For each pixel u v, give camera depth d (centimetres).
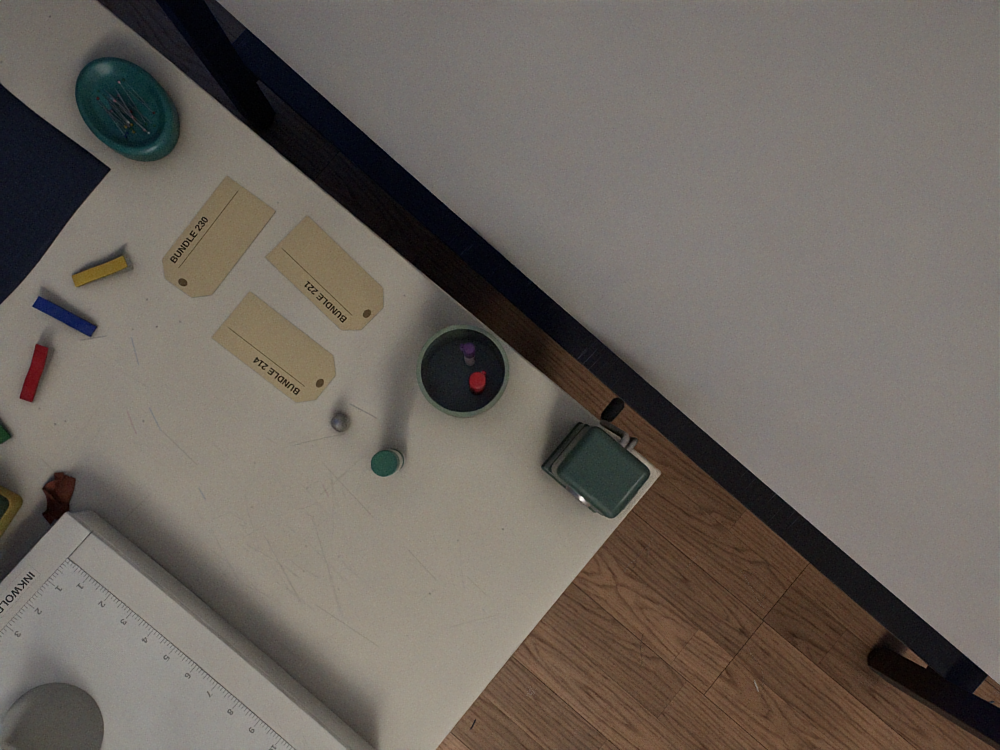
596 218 55.1
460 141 63.9
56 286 87.4
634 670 177.2
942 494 51.6
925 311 34.8
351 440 87.0
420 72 57.2
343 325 87.4
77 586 80.7
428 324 87.6
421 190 157.3
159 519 86.4
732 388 65.5
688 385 75.4
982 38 21.8
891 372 42.0
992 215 27.0
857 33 24.6
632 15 32.2
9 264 87.4
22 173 87.8
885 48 24.4
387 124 77.3
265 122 178.5
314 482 86.8
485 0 40.6
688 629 177.7
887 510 62.9
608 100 39.6
